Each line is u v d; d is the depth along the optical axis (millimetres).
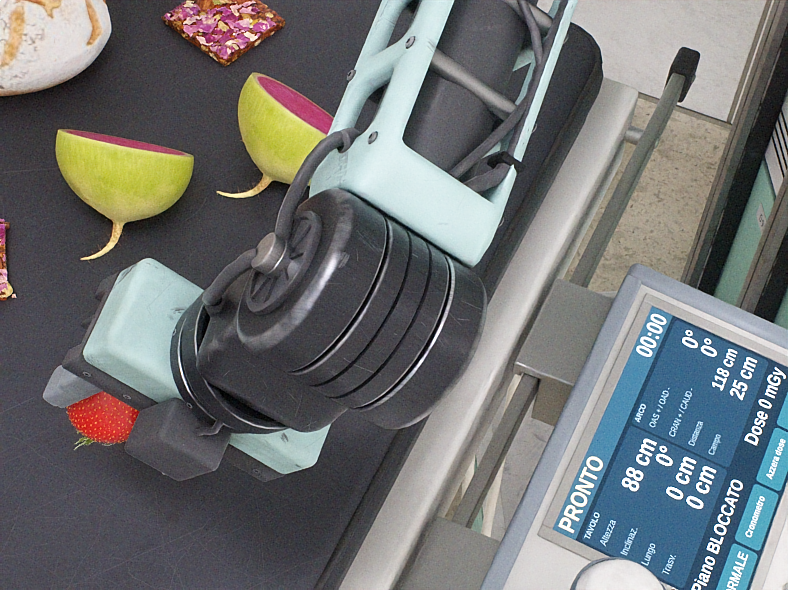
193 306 721
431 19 679
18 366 978
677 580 1013
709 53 2252
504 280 1121
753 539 1039
